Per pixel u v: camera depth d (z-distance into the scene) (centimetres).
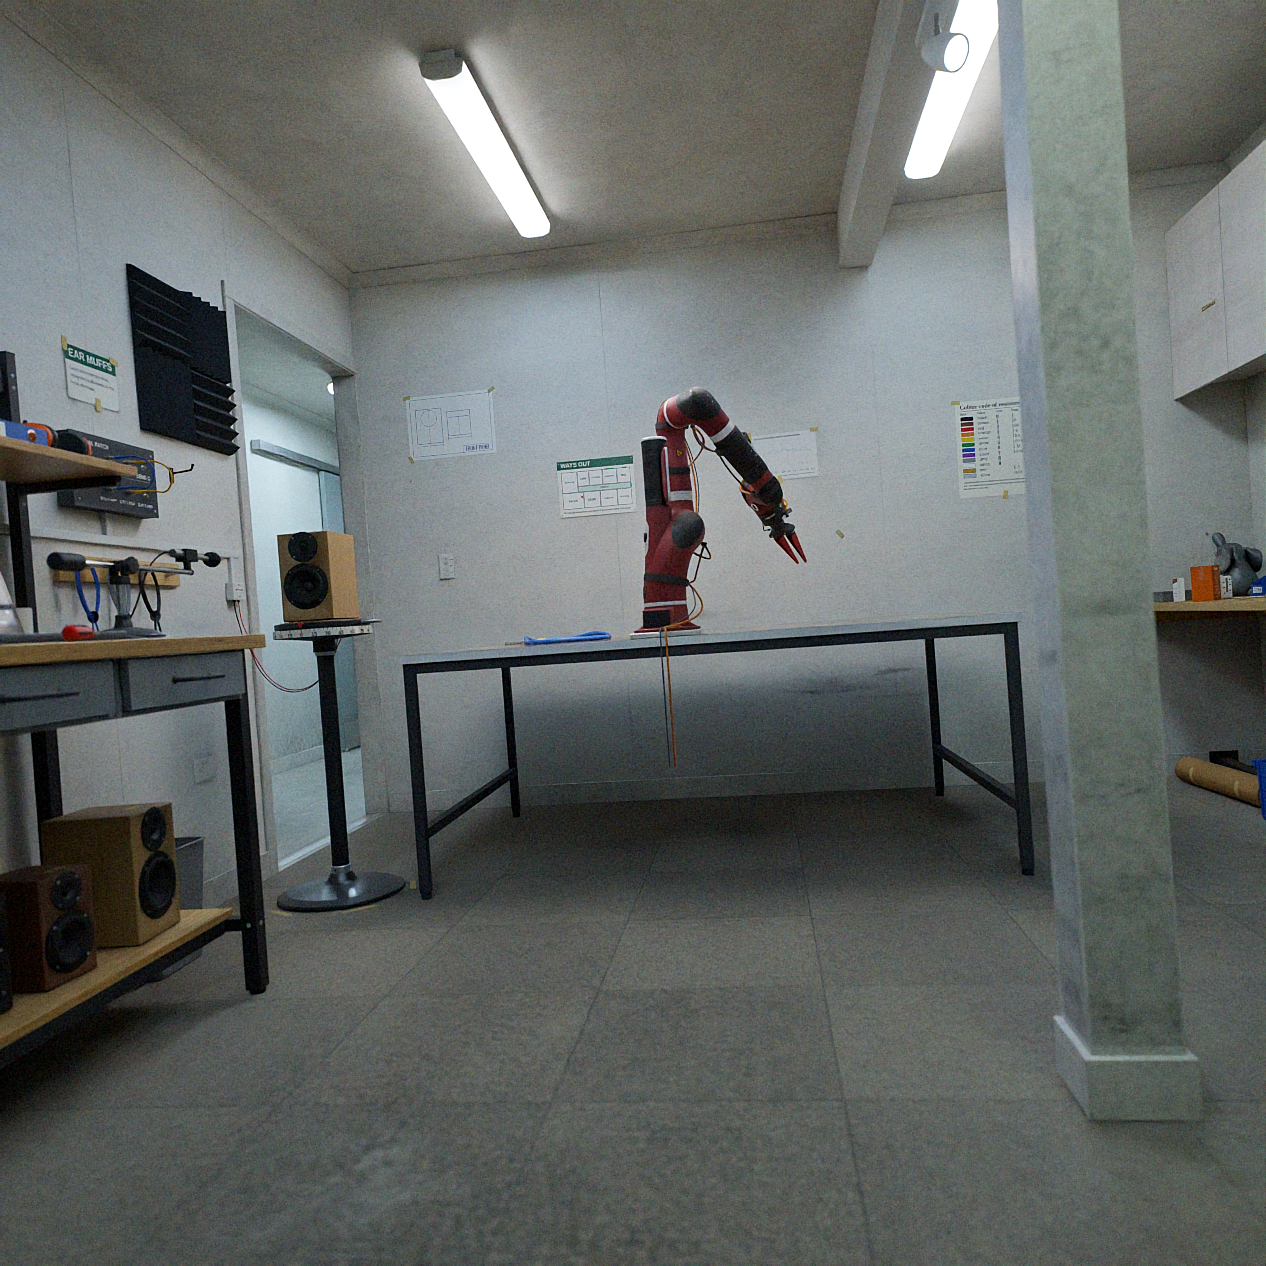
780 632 291.0
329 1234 137.2
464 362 456.3
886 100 292.2
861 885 287.1
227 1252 135.1
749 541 440.8
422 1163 153.5
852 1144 149.9
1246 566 391.0
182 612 311.3
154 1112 177.8
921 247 428.4
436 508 459.6
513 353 453.2
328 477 741.8
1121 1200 132.3
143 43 277.8
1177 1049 151.5
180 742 305.5
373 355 462.0
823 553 436.6
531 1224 135.8
